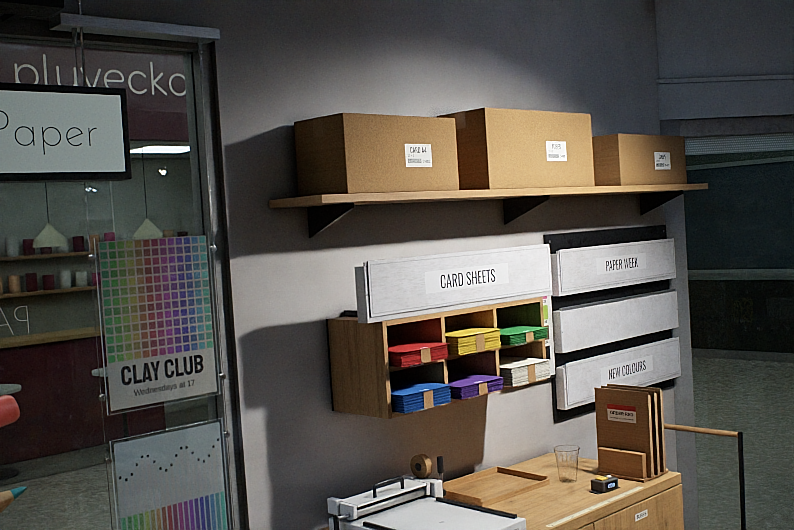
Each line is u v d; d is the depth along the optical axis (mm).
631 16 4318
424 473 3188
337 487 3110
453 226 3499
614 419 3440
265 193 2934
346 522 2943
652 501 3287
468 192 3172
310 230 3036
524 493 3306
